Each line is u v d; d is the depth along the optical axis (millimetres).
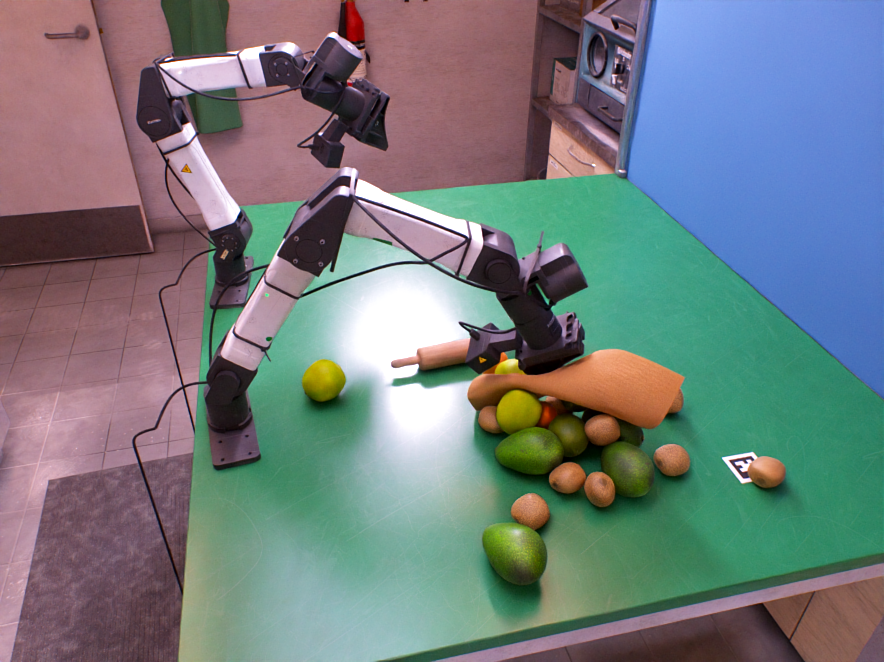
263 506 991
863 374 1226
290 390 1201
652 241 1661
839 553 930
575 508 990
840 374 1246
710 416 1152
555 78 3506
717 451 1085
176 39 3116
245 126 3432
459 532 955
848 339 1250
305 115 3476
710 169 1588
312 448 1086
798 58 1283
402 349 1300
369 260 1578
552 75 3539
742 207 1493
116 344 2812
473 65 3549
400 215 907
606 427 1019
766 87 1375
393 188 3810
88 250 3353
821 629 1550
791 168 1336
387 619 847
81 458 2290
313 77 1236
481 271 945
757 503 1000
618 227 1721
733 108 1482
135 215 3308
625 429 1048
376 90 1309
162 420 2443
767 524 969
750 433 1119
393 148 3685
